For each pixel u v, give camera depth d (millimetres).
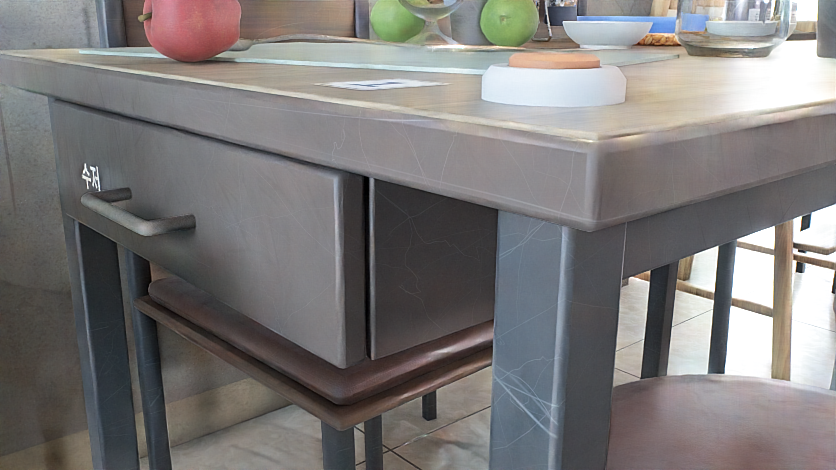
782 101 339
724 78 463
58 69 605
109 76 529
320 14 1032
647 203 265
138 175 537
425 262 406
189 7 538
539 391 326
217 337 799
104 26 843
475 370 747
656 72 509
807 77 476
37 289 1202
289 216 396
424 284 409
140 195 541
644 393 664
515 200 269
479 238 429
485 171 278
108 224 600
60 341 1243
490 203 280
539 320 319
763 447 578
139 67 522
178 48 551
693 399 653
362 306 385
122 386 826
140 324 929
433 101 329
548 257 309
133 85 501
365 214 379
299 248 394
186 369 1400
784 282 1636
